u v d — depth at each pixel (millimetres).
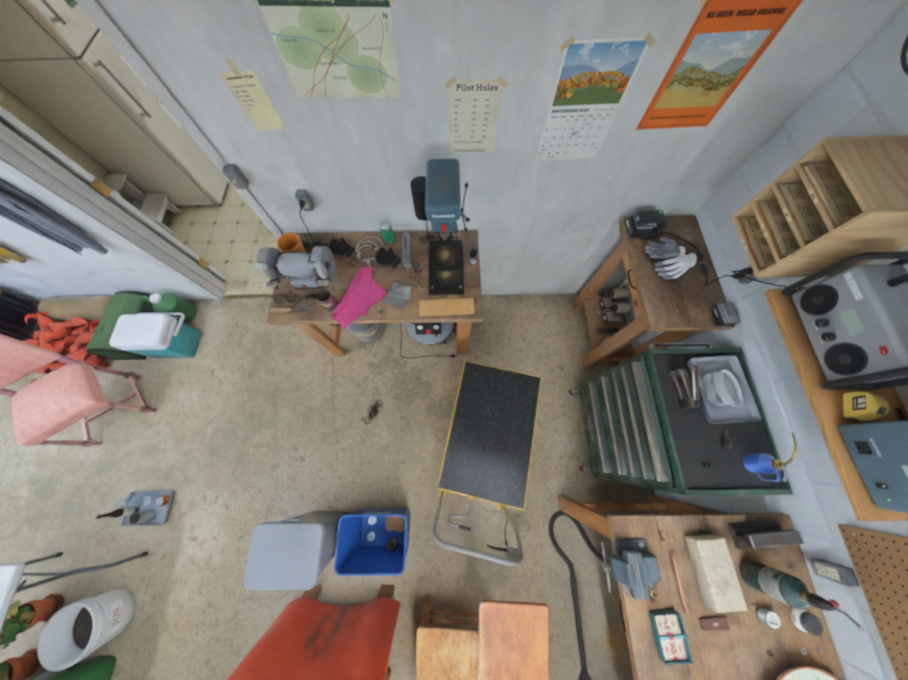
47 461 2191
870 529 991
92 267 2146
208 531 2025
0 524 2059
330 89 1097
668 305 1489
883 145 852
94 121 2180
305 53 996
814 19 929
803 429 1177
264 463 2164
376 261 1686
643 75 1065
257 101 1133
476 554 1221
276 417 2272
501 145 1307
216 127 1223
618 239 1908
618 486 2078
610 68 1044
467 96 1123
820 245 900
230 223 2894
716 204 1549
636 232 1586
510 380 1694
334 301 1580
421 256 1727
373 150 1324
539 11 906
